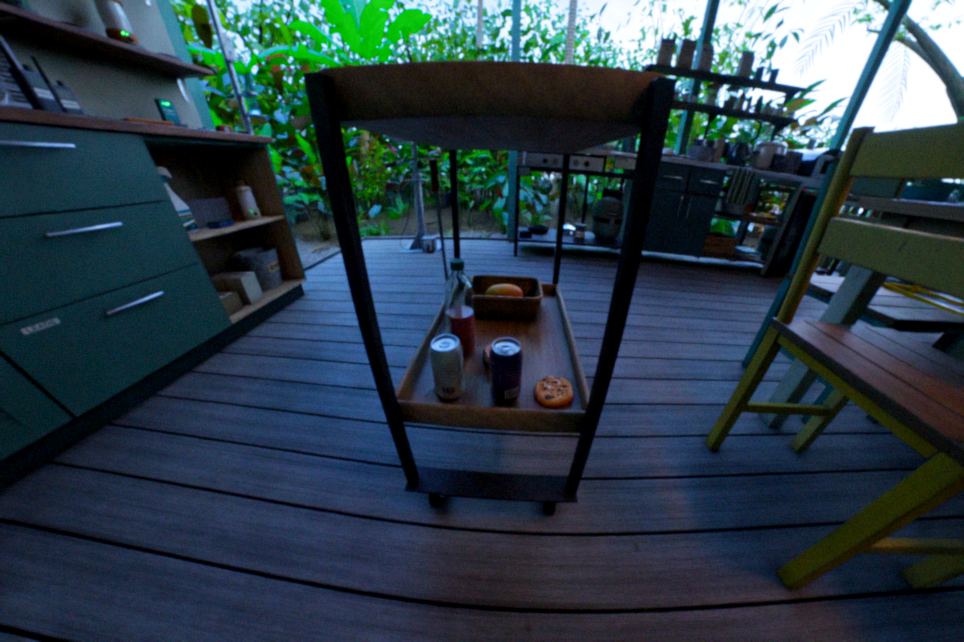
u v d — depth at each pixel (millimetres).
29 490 567
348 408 908
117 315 755
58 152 609
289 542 549
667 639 440
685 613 471
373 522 606
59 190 617
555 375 619
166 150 1101
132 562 477
